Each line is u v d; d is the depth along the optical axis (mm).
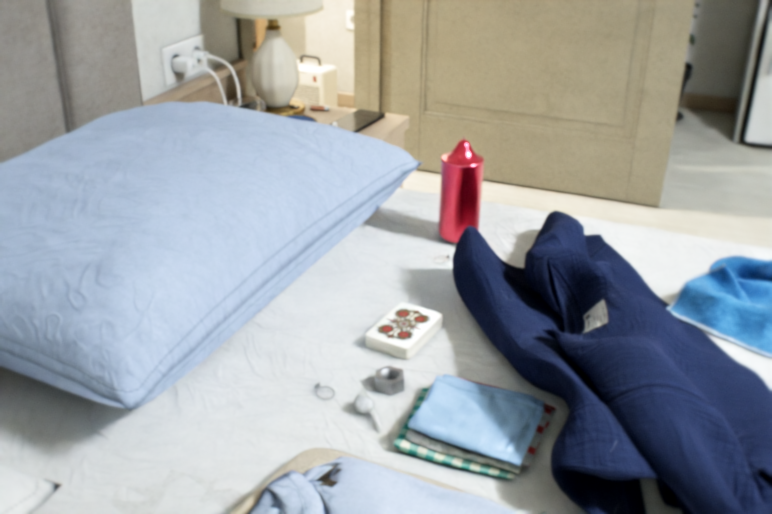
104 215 886
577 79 2778
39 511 732
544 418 842
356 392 893
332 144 1146
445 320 1023
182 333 812
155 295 809
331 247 1107
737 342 975
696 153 3345
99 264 824
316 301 1063
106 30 1433
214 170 991
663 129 2735
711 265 1088
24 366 829
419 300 1066
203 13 1882
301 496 692
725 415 802
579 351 815
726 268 1037
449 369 931
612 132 2811
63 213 891
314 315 1033
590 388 800
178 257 850
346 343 977
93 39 1407
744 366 881
